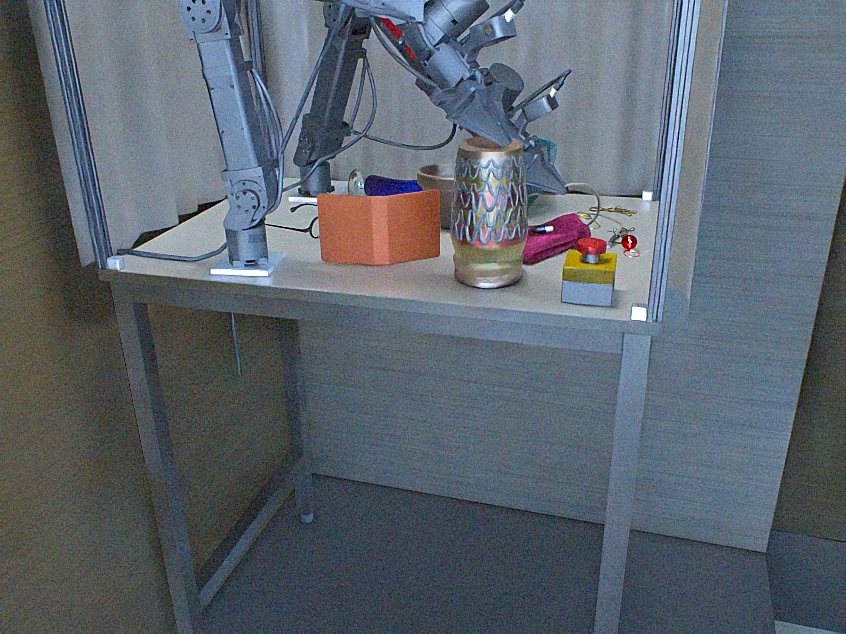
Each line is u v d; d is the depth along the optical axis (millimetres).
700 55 1006
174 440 1596
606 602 1214
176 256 1236
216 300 1185
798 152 1547
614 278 1061
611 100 1481
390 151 1659
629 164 1533
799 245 1617
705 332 1750
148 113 1314
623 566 1178
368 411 2115
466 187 1063
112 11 1228
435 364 1993
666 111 1442
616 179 1539
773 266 1649
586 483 2002
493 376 1957
